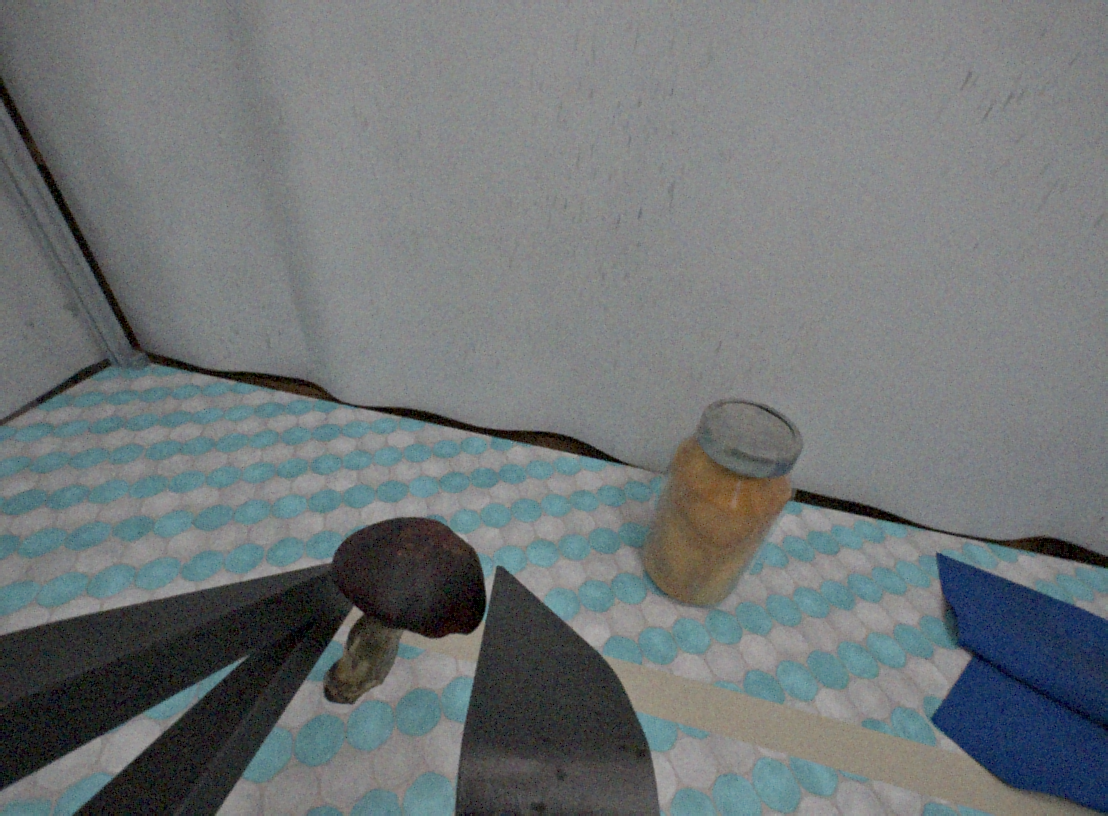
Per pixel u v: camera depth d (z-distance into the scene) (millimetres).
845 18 298
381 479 498
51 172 501
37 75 436
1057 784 327
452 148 401
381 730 323
